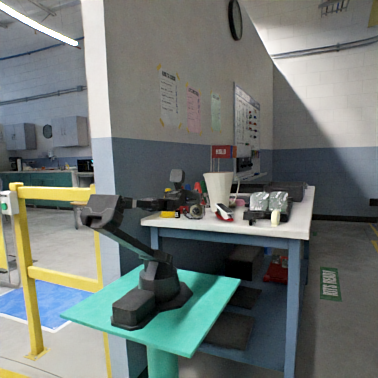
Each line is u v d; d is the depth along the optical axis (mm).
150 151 1351
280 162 4860
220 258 2401
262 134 3998
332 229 4124
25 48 6962
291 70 4584
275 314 1555
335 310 1983
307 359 1513
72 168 6524
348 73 4256
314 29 4357
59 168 6912
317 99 4489
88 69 1093
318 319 1885
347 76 4267
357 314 1919
